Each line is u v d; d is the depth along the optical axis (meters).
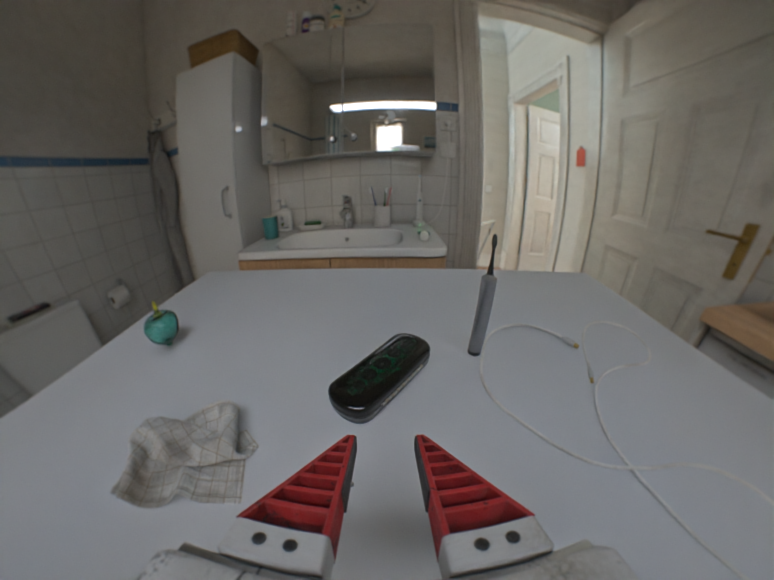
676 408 0.164
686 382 0.192
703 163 0.379
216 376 0.285
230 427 0.184
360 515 0.142
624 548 0.074
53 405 0.145
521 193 2.498
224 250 0.932
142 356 0.289
